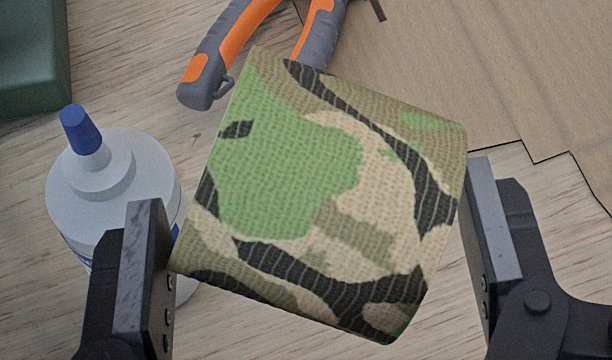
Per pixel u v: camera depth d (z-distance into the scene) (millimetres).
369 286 207
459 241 532
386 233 205
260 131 203
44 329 505
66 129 386
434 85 576
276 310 512
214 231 202
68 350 500
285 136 204
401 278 206
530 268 205
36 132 560
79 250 438
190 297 515
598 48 590
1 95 539
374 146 209
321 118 209
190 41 591
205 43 556
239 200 201
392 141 212
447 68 581
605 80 579
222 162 200
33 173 547
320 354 502
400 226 205
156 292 206
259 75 211
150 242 210
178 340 504
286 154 203
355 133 210
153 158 438
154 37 592
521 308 191
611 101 572
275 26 597
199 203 200
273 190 202
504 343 185
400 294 207
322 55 557
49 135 559
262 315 511
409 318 210
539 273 204
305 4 601
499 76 579
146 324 194
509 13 601
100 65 582
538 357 183
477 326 510
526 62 585
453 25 596
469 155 557
